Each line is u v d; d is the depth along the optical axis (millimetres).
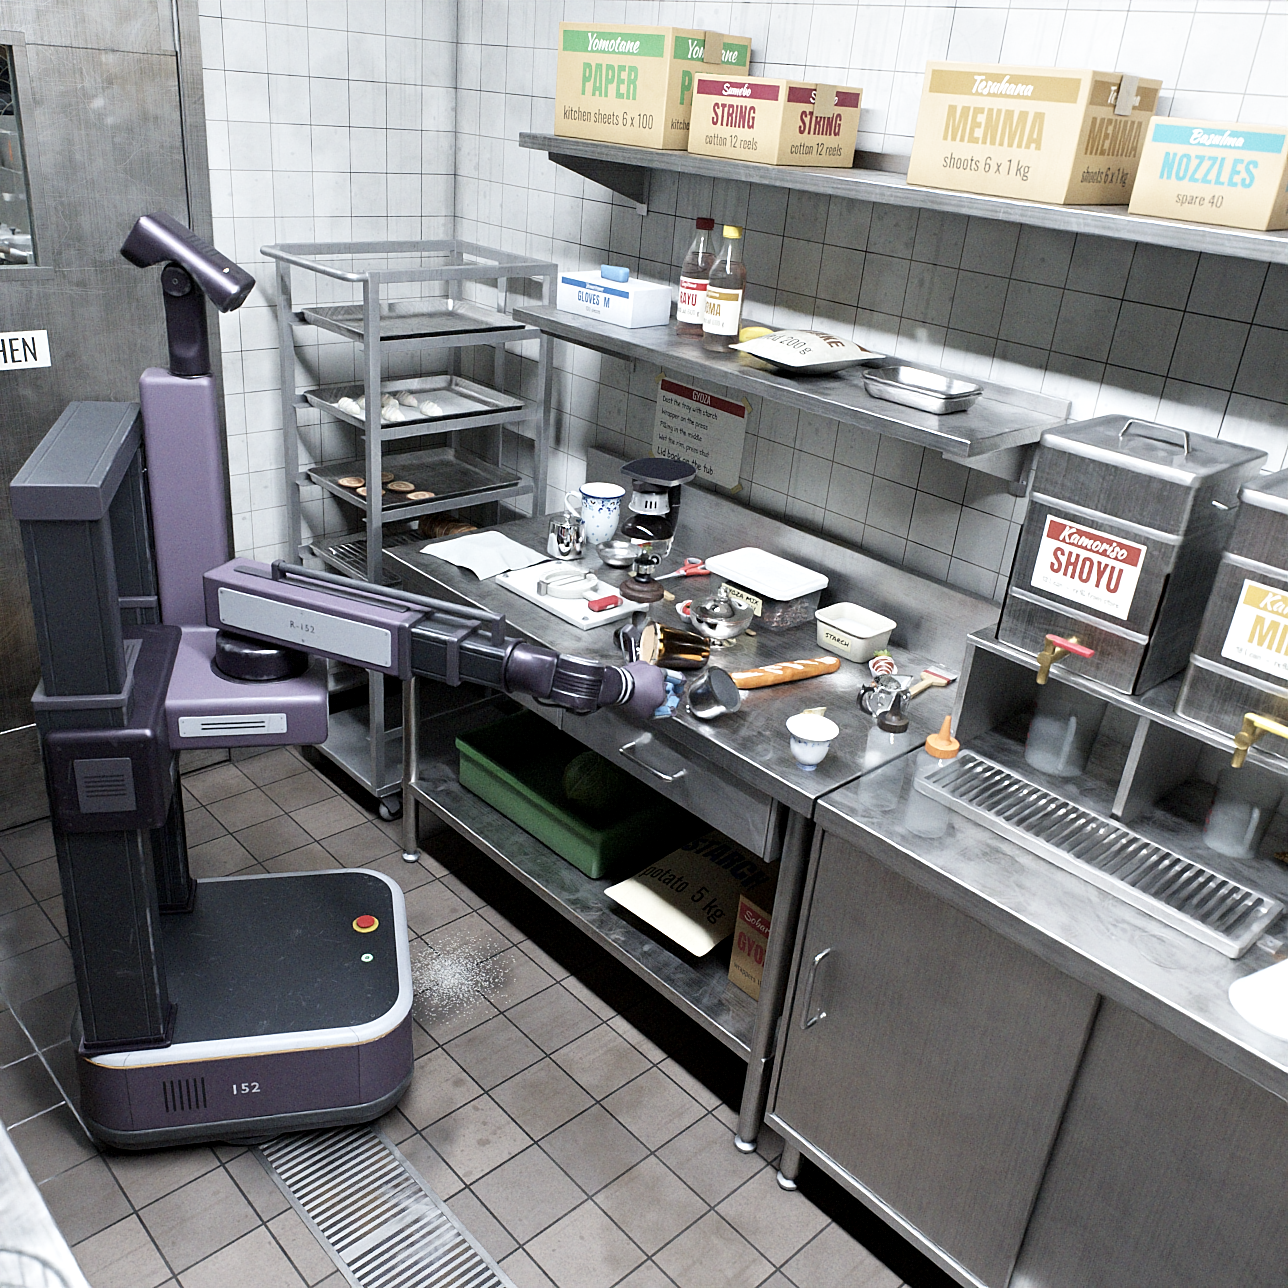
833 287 2244
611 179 2466
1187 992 1437
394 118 2838
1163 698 1704
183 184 2563
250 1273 1864
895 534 2275
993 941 1607
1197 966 1483
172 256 1740
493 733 2786
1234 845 1744
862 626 2272
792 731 1842
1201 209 1517
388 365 3076
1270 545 1508
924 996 1723
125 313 2580
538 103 2717
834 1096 1917
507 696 3136
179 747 1816
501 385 2943
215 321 2714
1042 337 1964
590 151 2209
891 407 1932
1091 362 1913
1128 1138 1554
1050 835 1689
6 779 2783
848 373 2149
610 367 2751
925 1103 1772
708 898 2302
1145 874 1620
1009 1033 1625
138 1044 1932
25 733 2773
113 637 1640
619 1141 2155
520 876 2493
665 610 2359
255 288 2758
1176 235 1488
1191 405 1814
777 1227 2018
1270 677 1547
